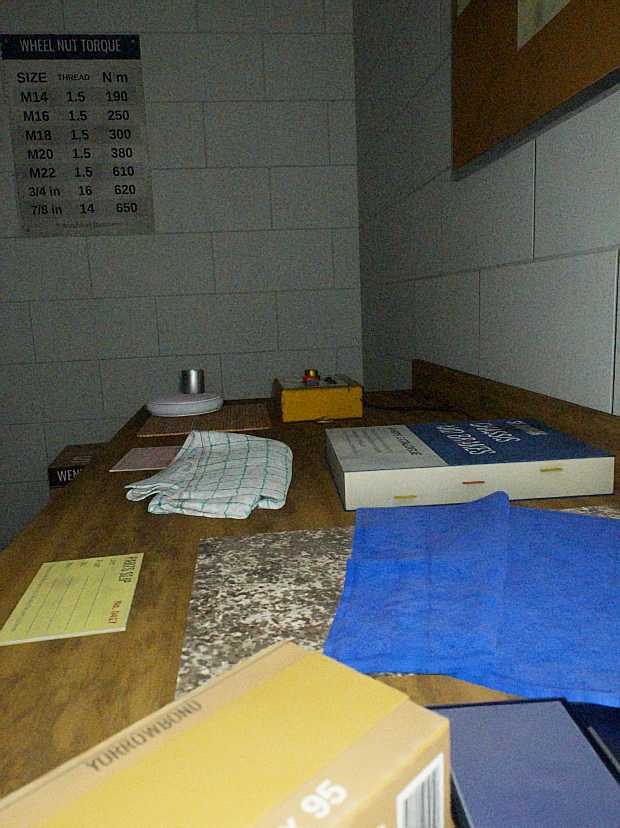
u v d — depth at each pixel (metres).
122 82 1.943
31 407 2.078
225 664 0.362
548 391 0.866
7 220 1.974
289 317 2.127
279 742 0.209
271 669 0.252
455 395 1.159
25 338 2.039
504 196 0.967
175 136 1.990
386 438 0.750
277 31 1.974
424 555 0.488
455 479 0.621
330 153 2.054
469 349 1.155
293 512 0.624
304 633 0.392
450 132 1.184
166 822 0.178
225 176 2.028
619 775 0.252
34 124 1.934
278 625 0.403
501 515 0.532
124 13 1.915
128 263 2.038
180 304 2.078
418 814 0.207
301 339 2.144
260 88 1.996
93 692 0.342
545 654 0.350
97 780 0.196
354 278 2.131
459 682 0.336
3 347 2.036
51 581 0.481
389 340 1.769
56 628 0.408
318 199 2.073
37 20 1.891
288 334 2.136
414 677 0.342
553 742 0.271
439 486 0.621
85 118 1.948
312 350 2.155
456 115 1.095
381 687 0.237
